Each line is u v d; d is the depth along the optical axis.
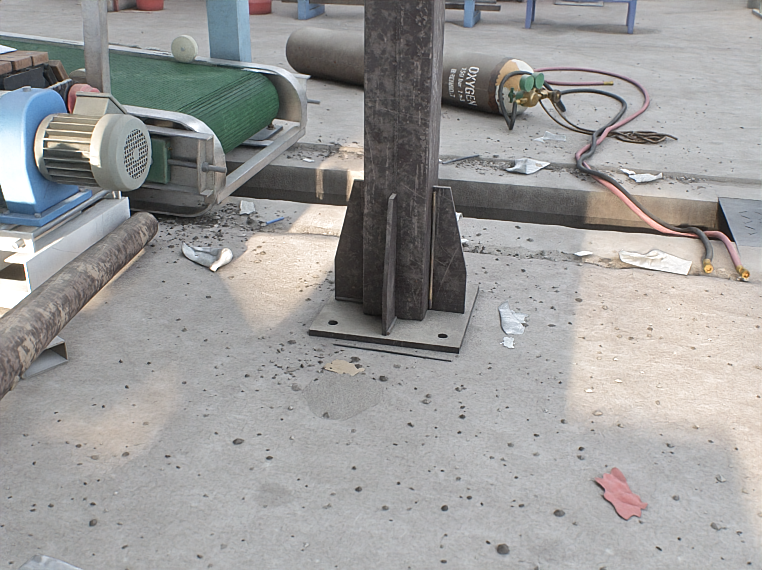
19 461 1.349
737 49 5.230
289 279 2.003
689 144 3.162
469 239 2.271
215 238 2.229
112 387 1.556
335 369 1.623
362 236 1.800
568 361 1.667
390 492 1.294
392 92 1.601
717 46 5.323
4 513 1.235
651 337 1.763
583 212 2.691
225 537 1.198
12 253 1.961
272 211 2.436
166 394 1.537
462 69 3.508
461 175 2.777
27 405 1.497
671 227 2.520
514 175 2.786
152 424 1.450
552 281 2.014
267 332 1.760
